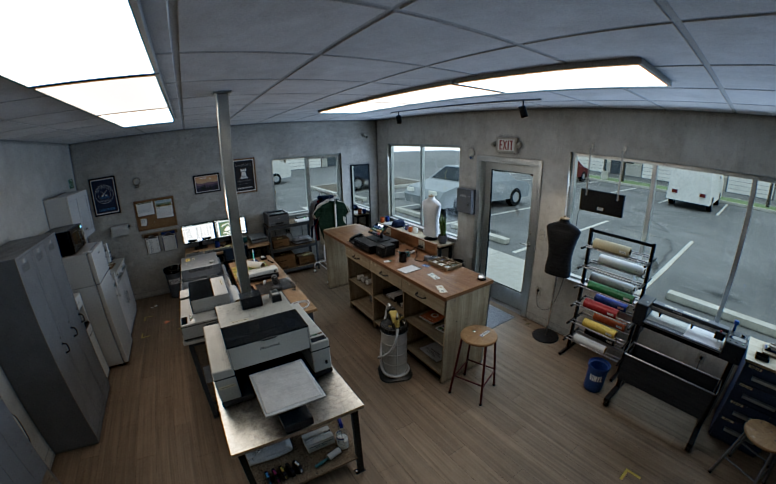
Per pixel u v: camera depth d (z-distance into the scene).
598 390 2.856
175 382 3.111
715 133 2.112
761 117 1.773
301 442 2.297
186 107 2.496
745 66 0.898
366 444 2.511
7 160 2.157
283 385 1.850
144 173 4.564
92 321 2.984
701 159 2.263
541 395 2.937
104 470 1.960
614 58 1.191
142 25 0.688
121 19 0.616
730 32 0.663
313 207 5.622
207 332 2.258
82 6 0.499
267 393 1.776
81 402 2.133
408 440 2.545
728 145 2.044
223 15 0.795
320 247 6.674
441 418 2.769
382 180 6.838
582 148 3.255
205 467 2.175
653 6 0.644
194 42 0.978
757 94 1.246
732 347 1.784
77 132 2.786
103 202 4.295
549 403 2.822
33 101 1.201
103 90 1.261
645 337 2.975
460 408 2.874
